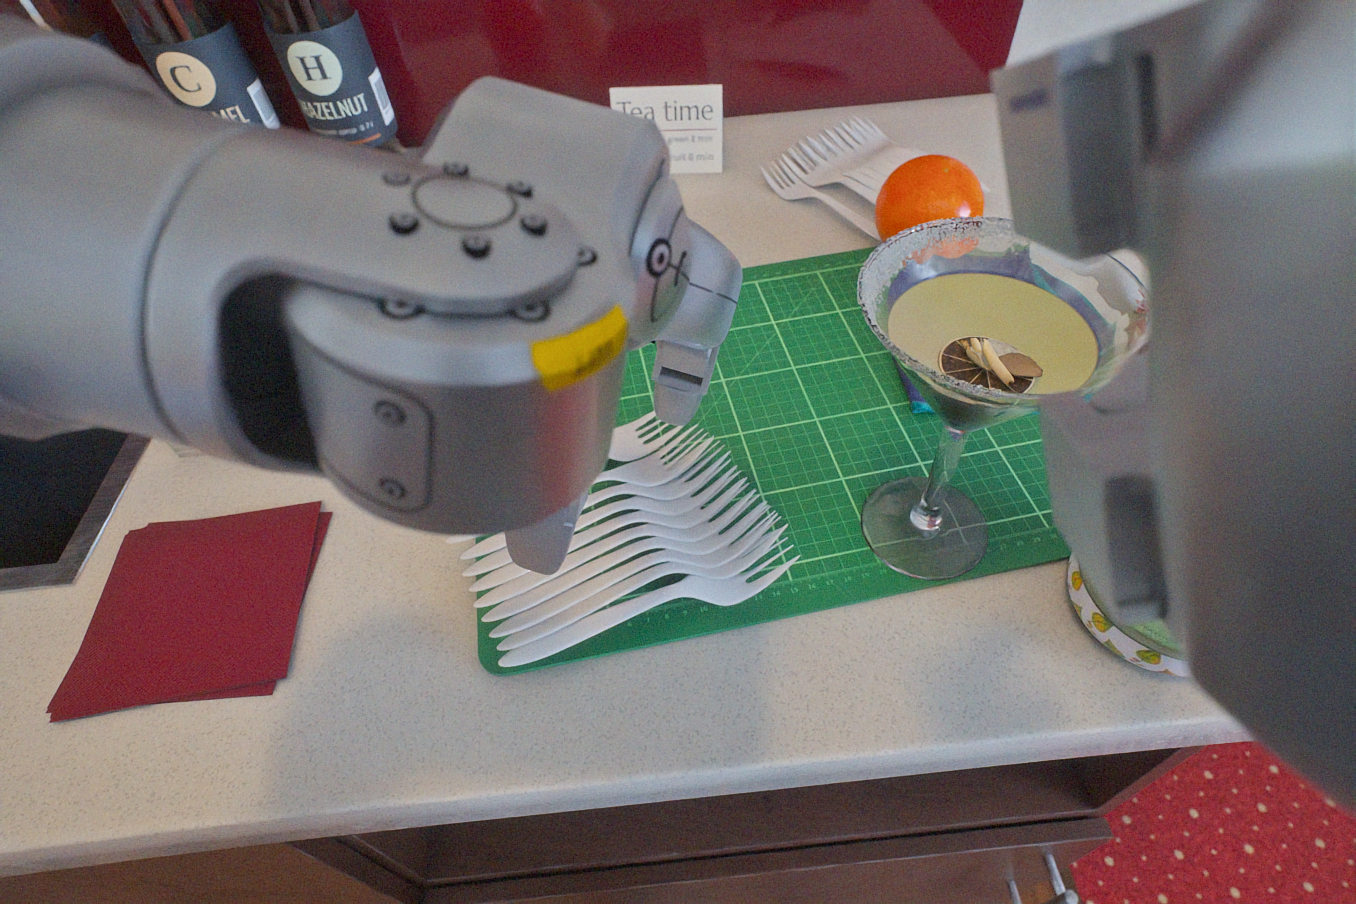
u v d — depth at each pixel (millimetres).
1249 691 76
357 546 436
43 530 600
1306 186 55
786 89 741
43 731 373
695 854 684
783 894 770
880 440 461
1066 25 724
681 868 688
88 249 104
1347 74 52
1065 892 689
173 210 105
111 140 109
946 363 299
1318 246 55
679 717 359
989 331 310
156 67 601
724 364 514
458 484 118
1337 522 62
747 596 394
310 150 115
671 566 392
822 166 670
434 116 733
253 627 398
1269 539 67
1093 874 1078
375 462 117
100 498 469
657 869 688
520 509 128
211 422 113
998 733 345
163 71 602
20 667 397
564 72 711
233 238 104
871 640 379
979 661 369
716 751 348
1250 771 1157
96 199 105
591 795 353
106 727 372
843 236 611
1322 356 58
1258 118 56
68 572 433
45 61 114
